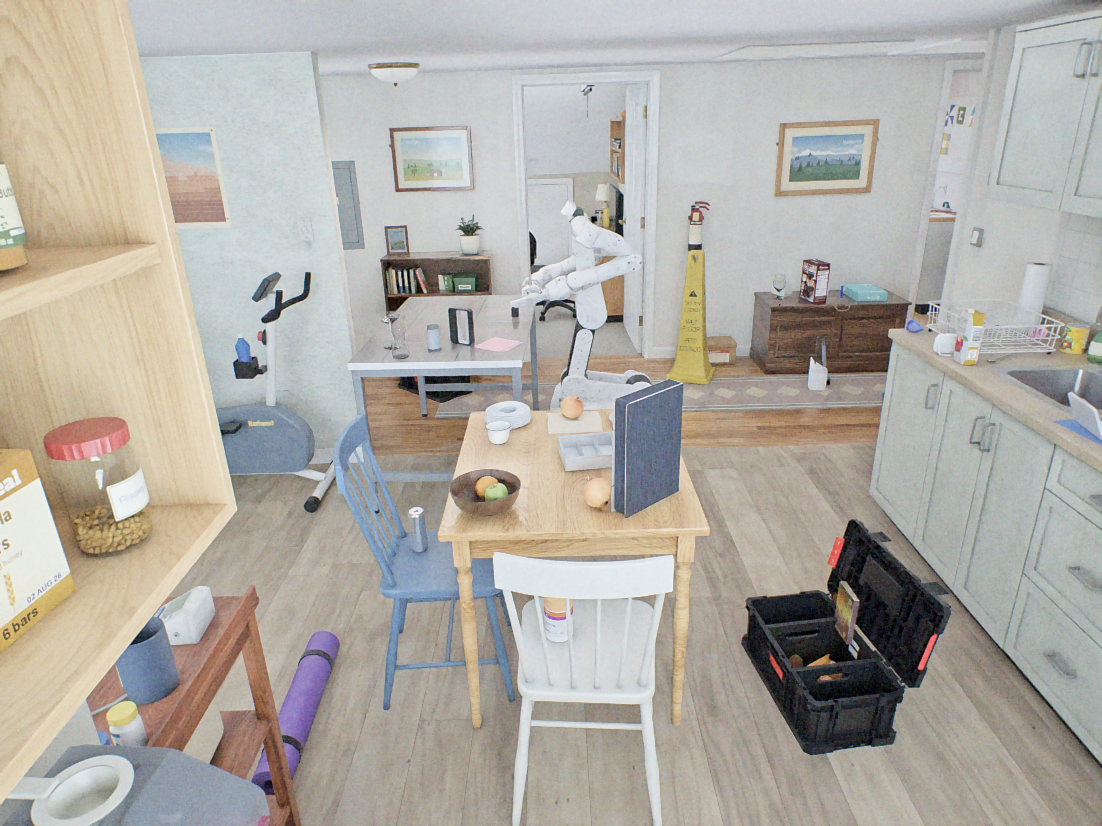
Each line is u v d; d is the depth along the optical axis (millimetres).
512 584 1627
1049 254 3042
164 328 719
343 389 4022
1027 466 2286
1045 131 2570
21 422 759
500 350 3407
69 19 617
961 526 2659
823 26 3074
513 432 2628
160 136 3529
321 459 4172
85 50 626
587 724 2114
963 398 2637
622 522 2020
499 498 2050
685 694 2424
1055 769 2106
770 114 5132
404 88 5089
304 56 3396
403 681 2521
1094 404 2550
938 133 5156
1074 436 2074
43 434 764
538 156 8384
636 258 3520
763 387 5104
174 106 3483
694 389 5110
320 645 2546
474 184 5328
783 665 2295
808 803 2028
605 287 6715
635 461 1997
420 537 2435
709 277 5571
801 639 2487
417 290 5493
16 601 587
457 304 4317
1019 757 2149
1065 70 2463
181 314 714
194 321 729
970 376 2562
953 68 5002
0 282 525
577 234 3446
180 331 720
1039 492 2222
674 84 5064
